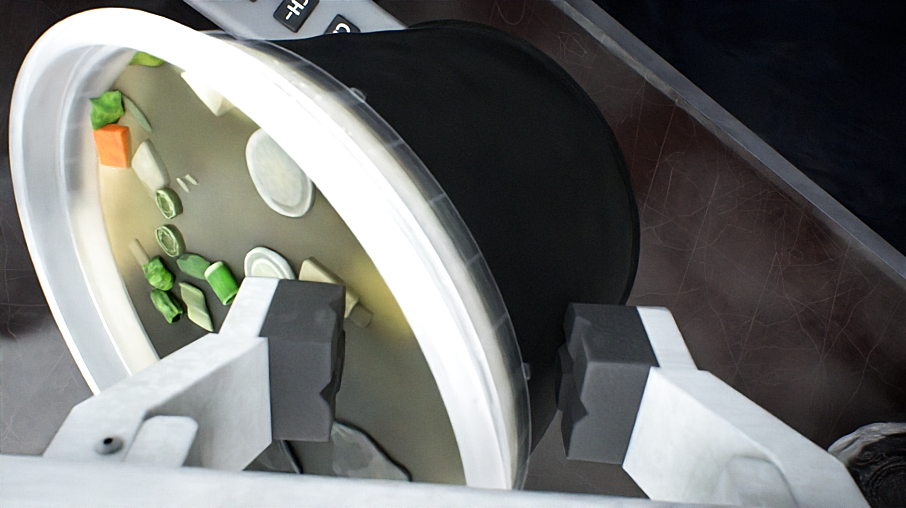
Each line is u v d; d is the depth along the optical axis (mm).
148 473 64
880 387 322
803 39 175
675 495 98
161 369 88
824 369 320
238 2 280
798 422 320
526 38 308
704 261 315
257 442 102
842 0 155
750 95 214
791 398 319
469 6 306
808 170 230
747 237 317
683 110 314
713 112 239
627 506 66
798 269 319
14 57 292
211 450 93
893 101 173
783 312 318
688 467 95
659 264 314
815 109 198
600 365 98
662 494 100
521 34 308
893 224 224
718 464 90
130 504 60
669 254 314
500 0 307
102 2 294
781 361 319
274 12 280
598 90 311
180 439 78
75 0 294
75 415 79
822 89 188
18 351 294
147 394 83
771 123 220
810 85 190
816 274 319
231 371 91
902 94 169
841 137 201
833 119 196
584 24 310
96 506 60
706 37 203
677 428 95
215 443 93
